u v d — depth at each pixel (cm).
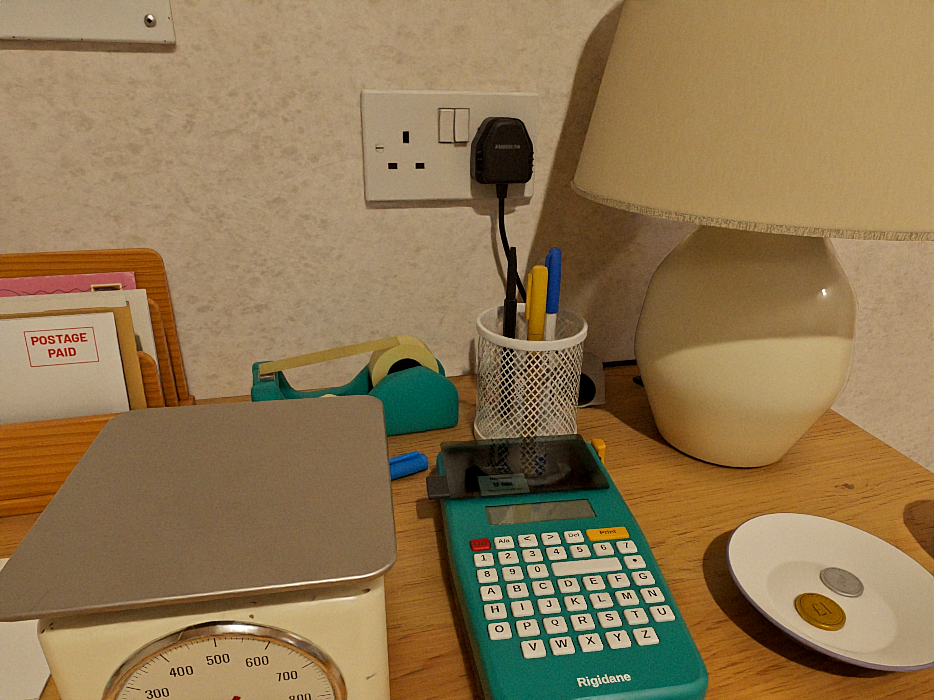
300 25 44.5
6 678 27.8
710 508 40.7
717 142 31.0
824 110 28.6
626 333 62.2
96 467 24.2
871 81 28.0
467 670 29.0
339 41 45.5
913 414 78.2
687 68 31.7
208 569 19.3
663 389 43.8
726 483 43.3
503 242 52.5
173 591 18.4
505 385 43.3
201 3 42.4
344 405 29.3
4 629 30.3
